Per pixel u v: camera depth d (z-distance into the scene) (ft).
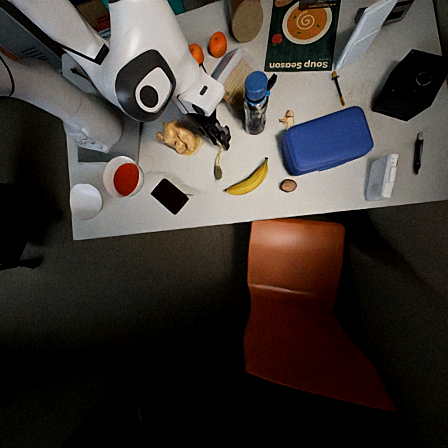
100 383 4.022
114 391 3.985
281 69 1.725
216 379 3.973
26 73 1.171
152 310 4.511
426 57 1.335
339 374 1.532
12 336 5.334
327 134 1.417
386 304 2.577
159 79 0.887
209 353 4.208
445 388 1.850
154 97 0.926
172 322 4.402
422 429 2.195
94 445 3.378
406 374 2.351
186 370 4.258
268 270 2.585
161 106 0.974
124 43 0.780
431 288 1.880
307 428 3.772
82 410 3.428
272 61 1.743
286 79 1.726
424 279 1.947
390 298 2.485
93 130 1.764
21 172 5.447
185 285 4.366
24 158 5.440
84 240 4.951
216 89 1.068
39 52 4.357
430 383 2.016
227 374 4.116
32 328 5.203
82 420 3.240
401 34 1.554
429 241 1.845
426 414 2.114
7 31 3.867
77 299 4.940
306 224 2.500
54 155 5.229
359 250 3.089
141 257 4.610
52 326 5.072
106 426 3.663
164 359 4.414
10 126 5.584
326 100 1.653
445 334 1.789
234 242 4.171
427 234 1.857
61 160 5.176
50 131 5.282
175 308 4.398
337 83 1.612
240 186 1.674
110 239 4.797
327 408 3.712
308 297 2.441
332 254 2.427
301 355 1.683
